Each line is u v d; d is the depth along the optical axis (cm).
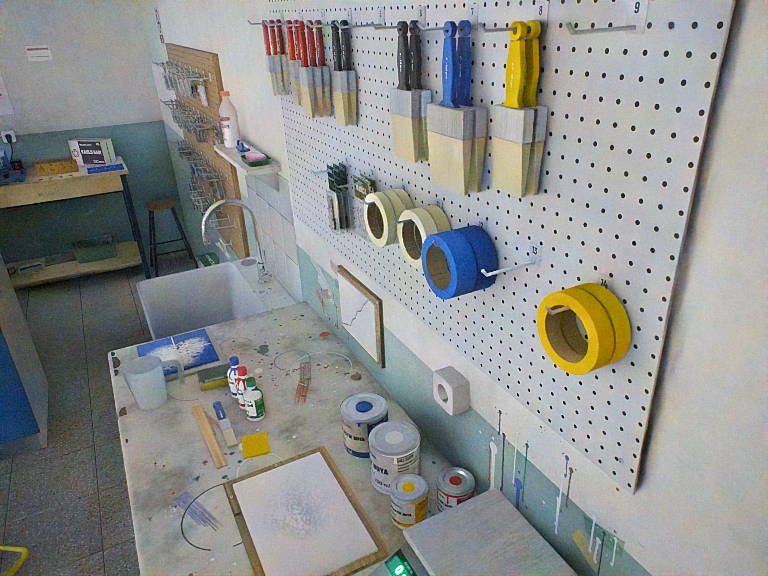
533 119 73.4
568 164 73.6
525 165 75.7
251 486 123.5
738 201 57.1
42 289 436.3
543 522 101.6
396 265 126.5
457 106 85.5
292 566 105.6
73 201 433.4
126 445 139.0
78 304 411.2
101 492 248.3
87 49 402.8
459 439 123.0
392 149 115.4
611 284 71.7
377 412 128.1
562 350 75.9
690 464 70.0
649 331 68.4
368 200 115.0
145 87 427.2
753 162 55.0
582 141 70.7
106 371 332.1
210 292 251.1
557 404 87.2
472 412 115.0
